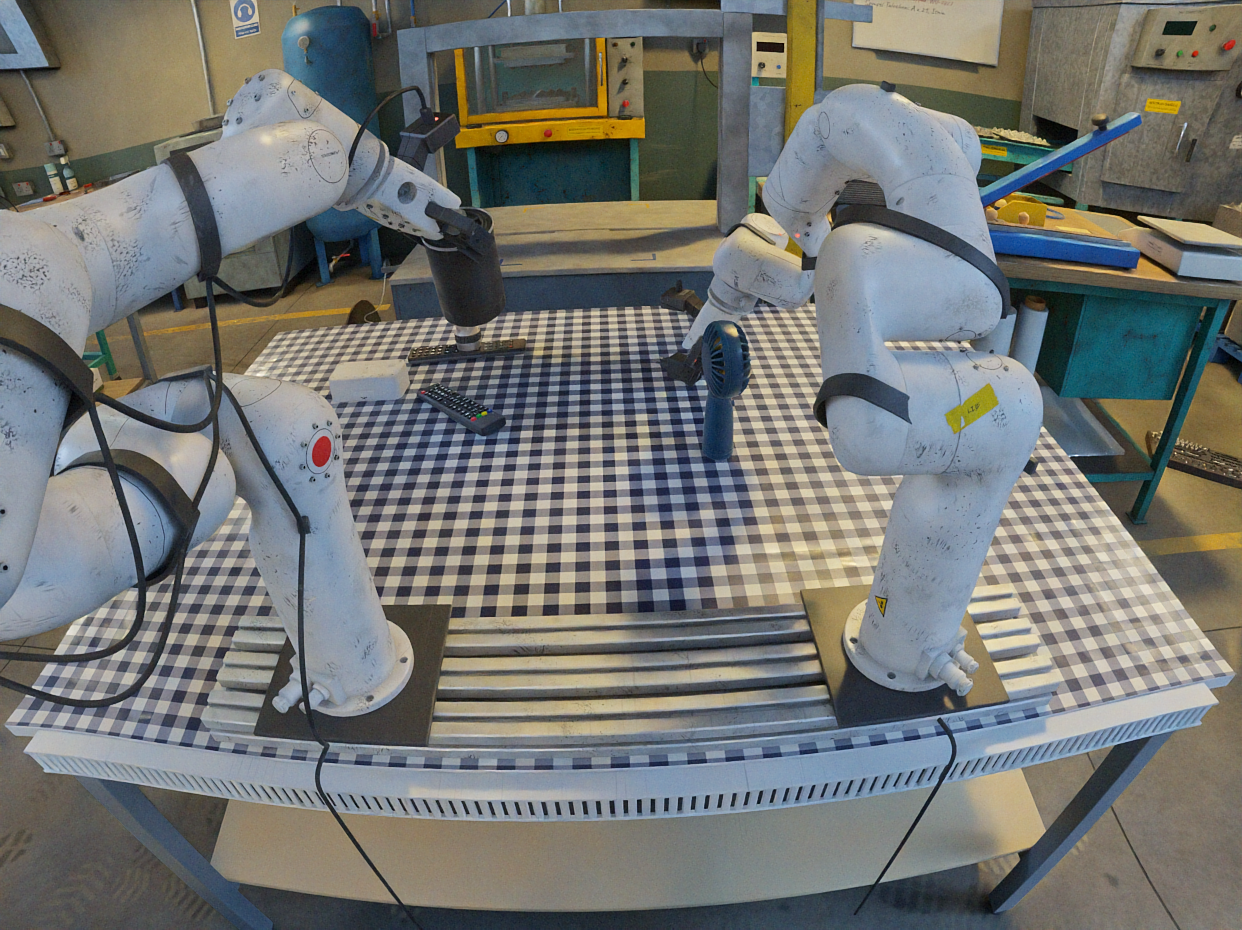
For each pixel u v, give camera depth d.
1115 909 1.050
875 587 0.638
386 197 0.590
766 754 0.639
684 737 0.628
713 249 1.657
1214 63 2.613
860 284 0.498
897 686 0.631
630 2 3.436
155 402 0.489
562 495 0.979
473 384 1.247
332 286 3.915
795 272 0.939
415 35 1.466
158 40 3.364
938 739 0.638
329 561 0.552
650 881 1.009
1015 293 1.993
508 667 0.686
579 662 0.690
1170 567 1.809
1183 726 0.641
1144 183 2.994
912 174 0.535
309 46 3.043
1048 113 3.280
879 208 0.521
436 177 1.680
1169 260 1.512
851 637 0.681
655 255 1.624
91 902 1.093
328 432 0.512
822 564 0.851
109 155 3.745
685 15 1.453
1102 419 2.139
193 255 0.382
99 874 1.138
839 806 1.099
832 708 0.632
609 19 1.461
